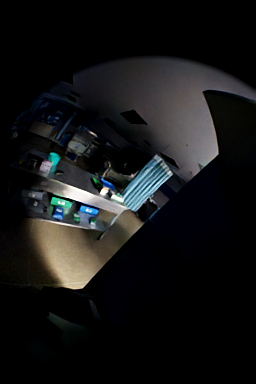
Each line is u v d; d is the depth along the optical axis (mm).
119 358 262
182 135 1502
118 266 370
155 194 4967
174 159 3216
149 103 984
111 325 354
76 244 1513
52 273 923
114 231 2577
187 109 738
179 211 274
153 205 4941
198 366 116
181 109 801
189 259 243
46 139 2552
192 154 1942
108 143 5279
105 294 398
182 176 4259
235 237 191
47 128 2020
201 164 2026
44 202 1115
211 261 214
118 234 2618
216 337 134
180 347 168
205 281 213
